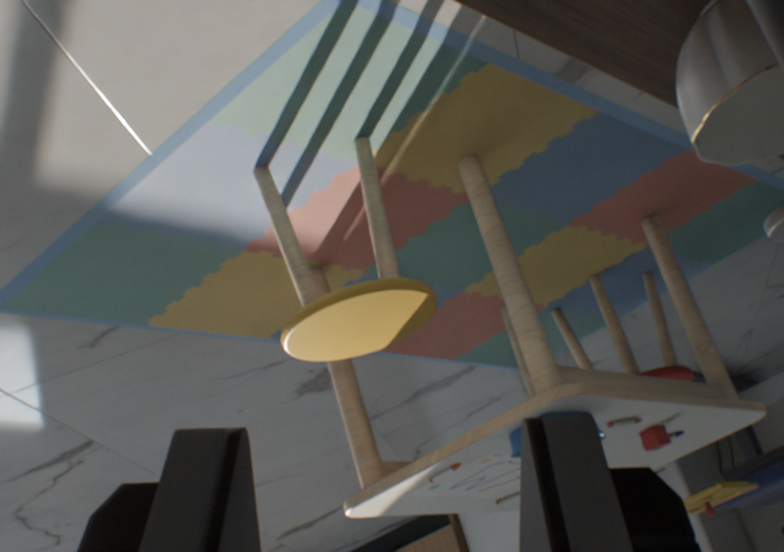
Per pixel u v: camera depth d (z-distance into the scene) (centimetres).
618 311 315.4
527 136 212.7
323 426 333.3
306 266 189.1
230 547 10.3
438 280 260.6
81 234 198.3
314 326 187.2
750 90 57.8
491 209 207.8
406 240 237.3
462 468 210.5
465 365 321.0
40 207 188.3
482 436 196.5
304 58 171.7
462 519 456.6
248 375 280.9
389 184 213.9
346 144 196.9
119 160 182.7
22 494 311.1
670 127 227.3
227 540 10.2
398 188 216.3
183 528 9.9
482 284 270.2
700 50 51.8
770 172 261.5
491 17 50.1
